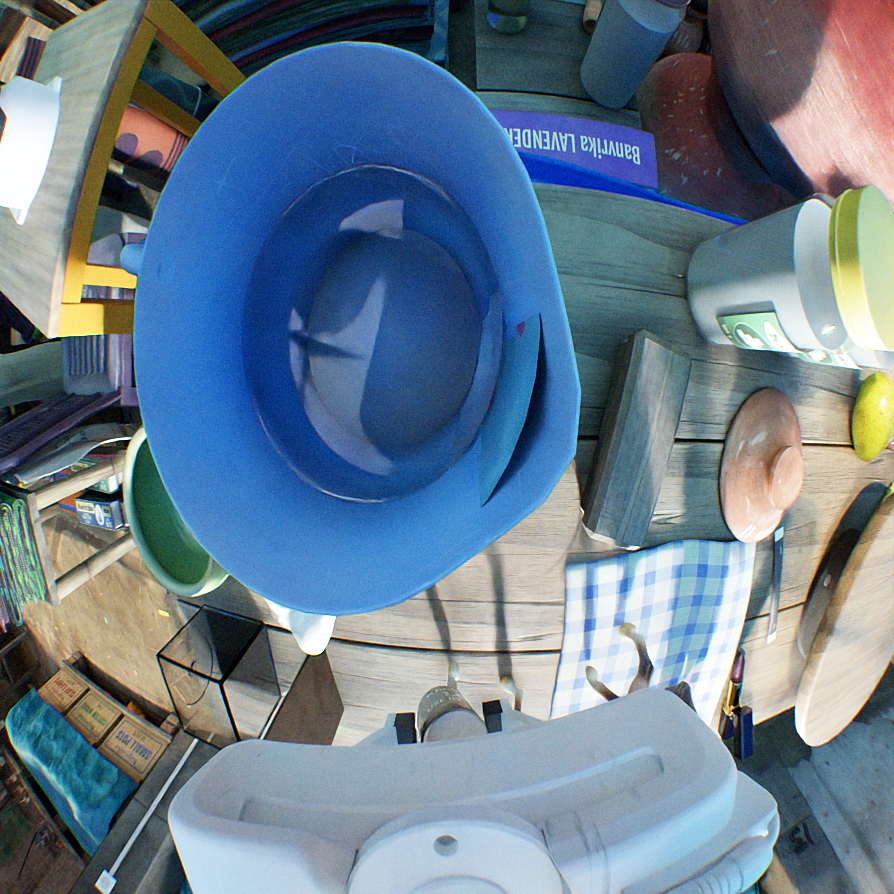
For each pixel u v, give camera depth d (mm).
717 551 236
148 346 101
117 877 545
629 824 65
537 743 114
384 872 65
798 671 262
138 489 228
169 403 111
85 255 274
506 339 149
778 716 1189
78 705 1182
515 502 99
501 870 65
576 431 89
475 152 96
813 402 215
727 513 233
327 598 108
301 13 462
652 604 256
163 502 255
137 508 224
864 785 574
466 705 162
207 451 125
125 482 208
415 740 166
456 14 822
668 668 266
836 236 79
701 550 240
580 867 59
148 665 1399
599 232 214
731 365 220
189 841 56
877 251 65
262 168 114
